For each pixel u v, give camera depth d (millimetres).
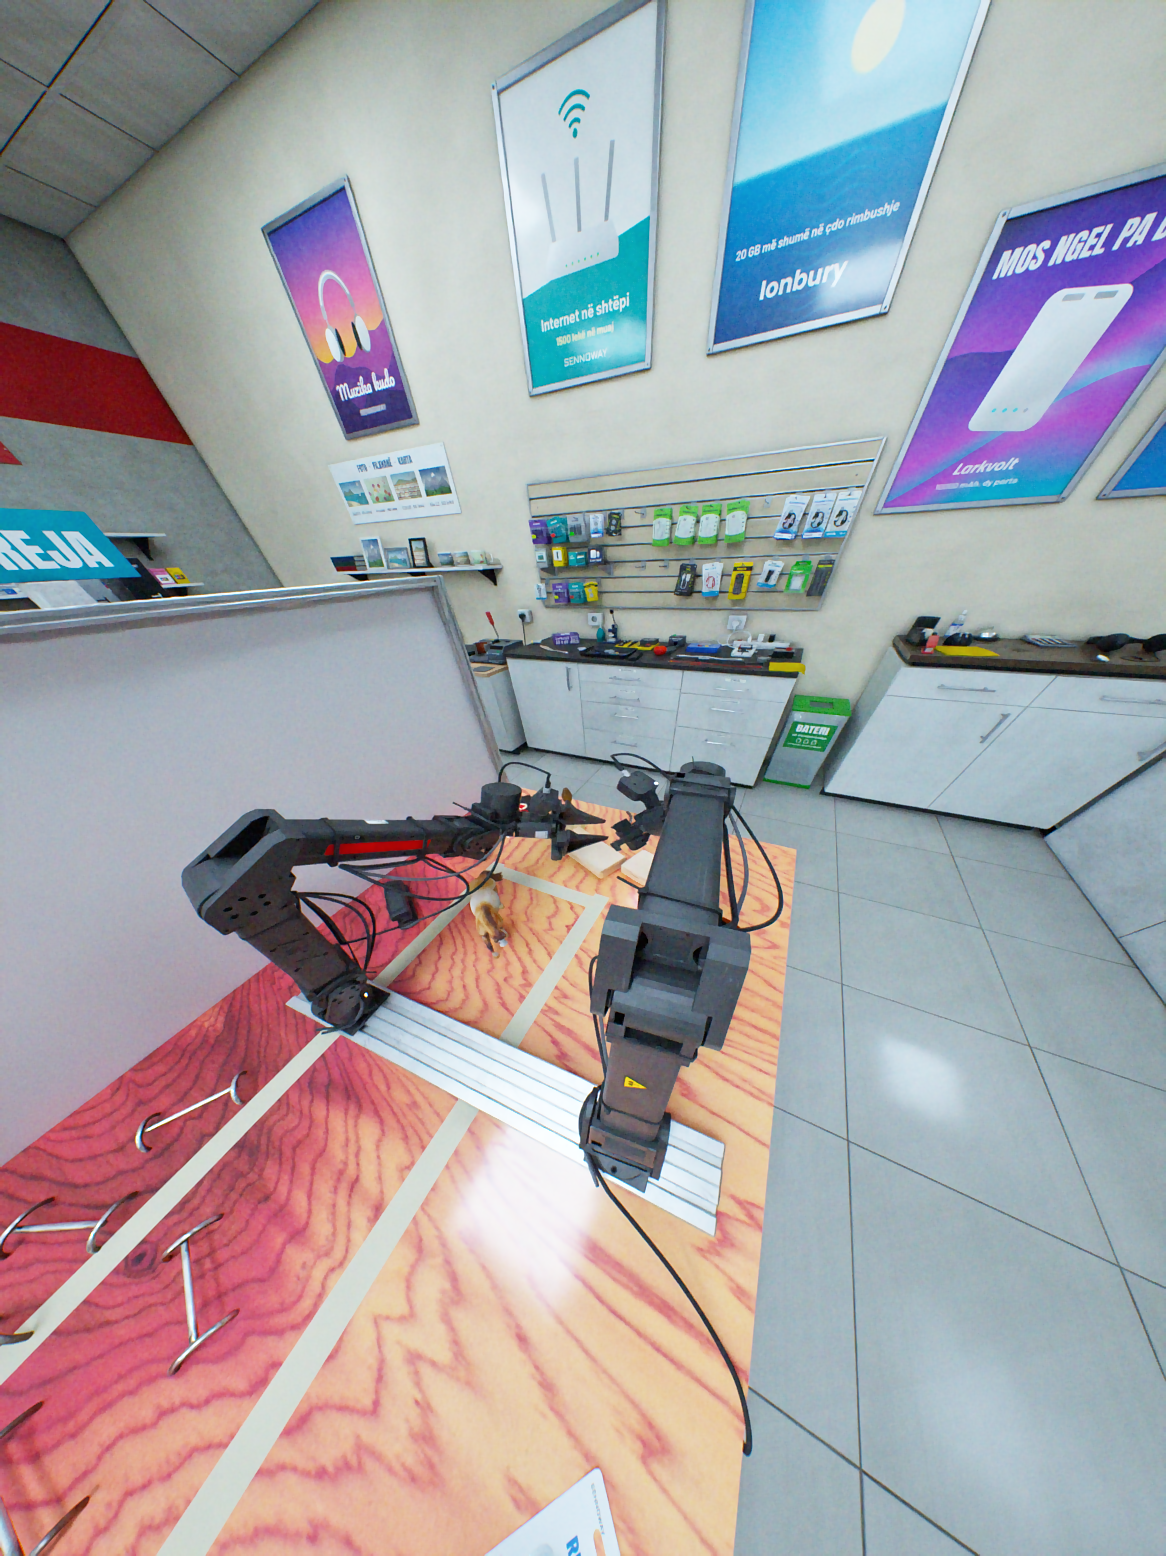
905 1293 690
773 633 1872
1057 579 1366
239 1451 295
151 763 449
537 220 1249
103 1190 423
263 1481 285
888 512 1406
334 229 1457
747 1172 414
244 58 1239
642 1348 326
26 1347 338
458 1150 440
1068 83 832
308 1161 437
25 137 1429
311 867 672
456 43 1085
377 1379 318
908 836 1748
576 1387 312
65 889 420
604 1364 320
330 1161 436
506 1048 499
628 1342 328
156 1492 283
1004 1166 824
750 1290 349
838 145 974
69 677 378
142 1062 532
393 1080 502
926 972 1198
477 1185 414
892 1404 602
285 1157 440
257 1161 439
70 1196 420
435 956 656
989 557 1394
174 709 452
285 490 2409
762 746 1844
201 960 563
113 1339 340
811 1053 1021
